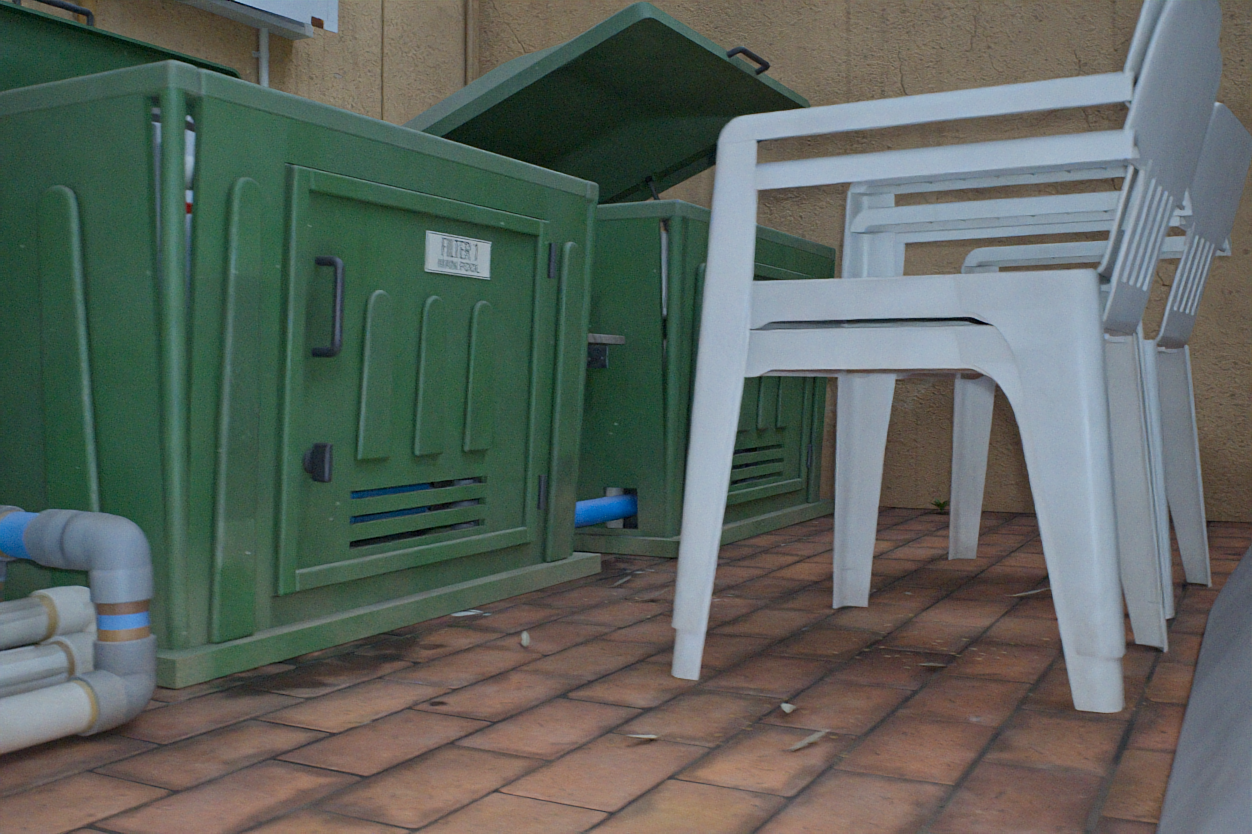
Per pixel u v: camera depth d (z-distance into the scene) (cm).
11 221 154.6
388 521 180.3
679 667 148.7
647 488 257.4
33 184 152.2
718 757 117.0
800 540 280.3
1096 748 118.7
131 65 273.7
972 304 140.0
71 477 150.4
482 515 202.2
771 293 151.9
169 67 140.3
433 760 115.6
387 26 374.4
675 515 257.0
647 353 255.1
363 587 176.4
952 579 223.5
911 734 124.1
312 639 162.1
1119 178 325.3
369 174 171.8
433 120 289.8
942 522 316.4
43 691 116.7
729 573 231.2
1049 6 332.4
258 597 157.8
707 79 306.6
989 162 132.1
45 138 150.6
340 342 161.8
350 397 171.0
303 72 342.0
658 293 252.9
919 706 135.2
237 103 149.2
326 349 162.3
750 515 294.7
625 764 114.6
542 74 262.2
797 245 311.8
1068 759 115.2
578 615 189.2
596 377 261.0
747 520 288.8
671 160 354.7
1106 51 326.0
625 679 148.1
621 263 256.3
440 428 188.5
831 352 148.6
